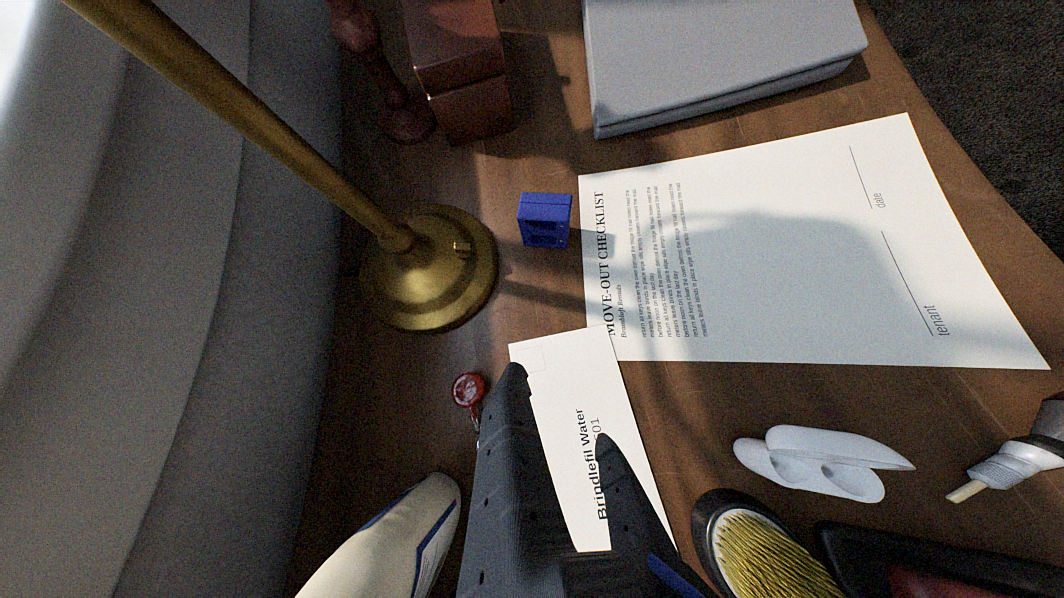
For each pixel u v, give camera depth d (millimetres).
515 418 66
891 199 228
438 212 264
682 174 258
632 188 261
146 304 168
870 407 194
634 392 210
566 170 279
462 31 241
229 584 198
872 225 224
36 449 138
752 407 200
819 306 212
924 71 1086
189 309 182
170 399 170
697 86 255
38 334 142
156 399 166
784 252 226
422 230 240
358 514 212
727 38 263
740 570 161
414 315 235
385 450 222
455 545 198
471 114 277
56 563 141
